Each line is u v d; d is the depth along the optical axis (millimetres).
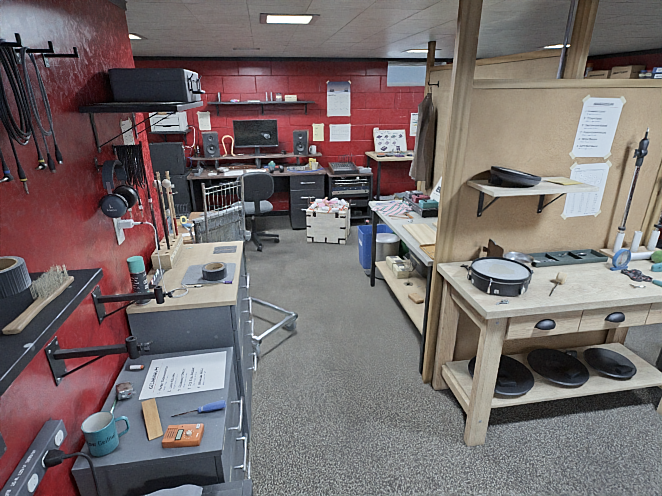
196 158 4816
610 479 1798
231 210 2774
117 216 1404
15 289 723
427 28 2727
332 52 4364
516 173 1744
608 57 4755
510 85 1809
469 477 1811
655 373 2166
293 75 5015
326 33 2935
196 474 1173
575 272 1968
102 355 1082
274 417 2152
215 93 4945
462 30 1688
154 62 4715
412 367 2534
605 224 2187
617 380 2116
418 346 2742
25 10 1039
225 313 1643
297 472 1840
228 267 1917
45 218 1066
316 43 3538
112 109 1318
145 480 1150
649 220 2217
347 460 1898
